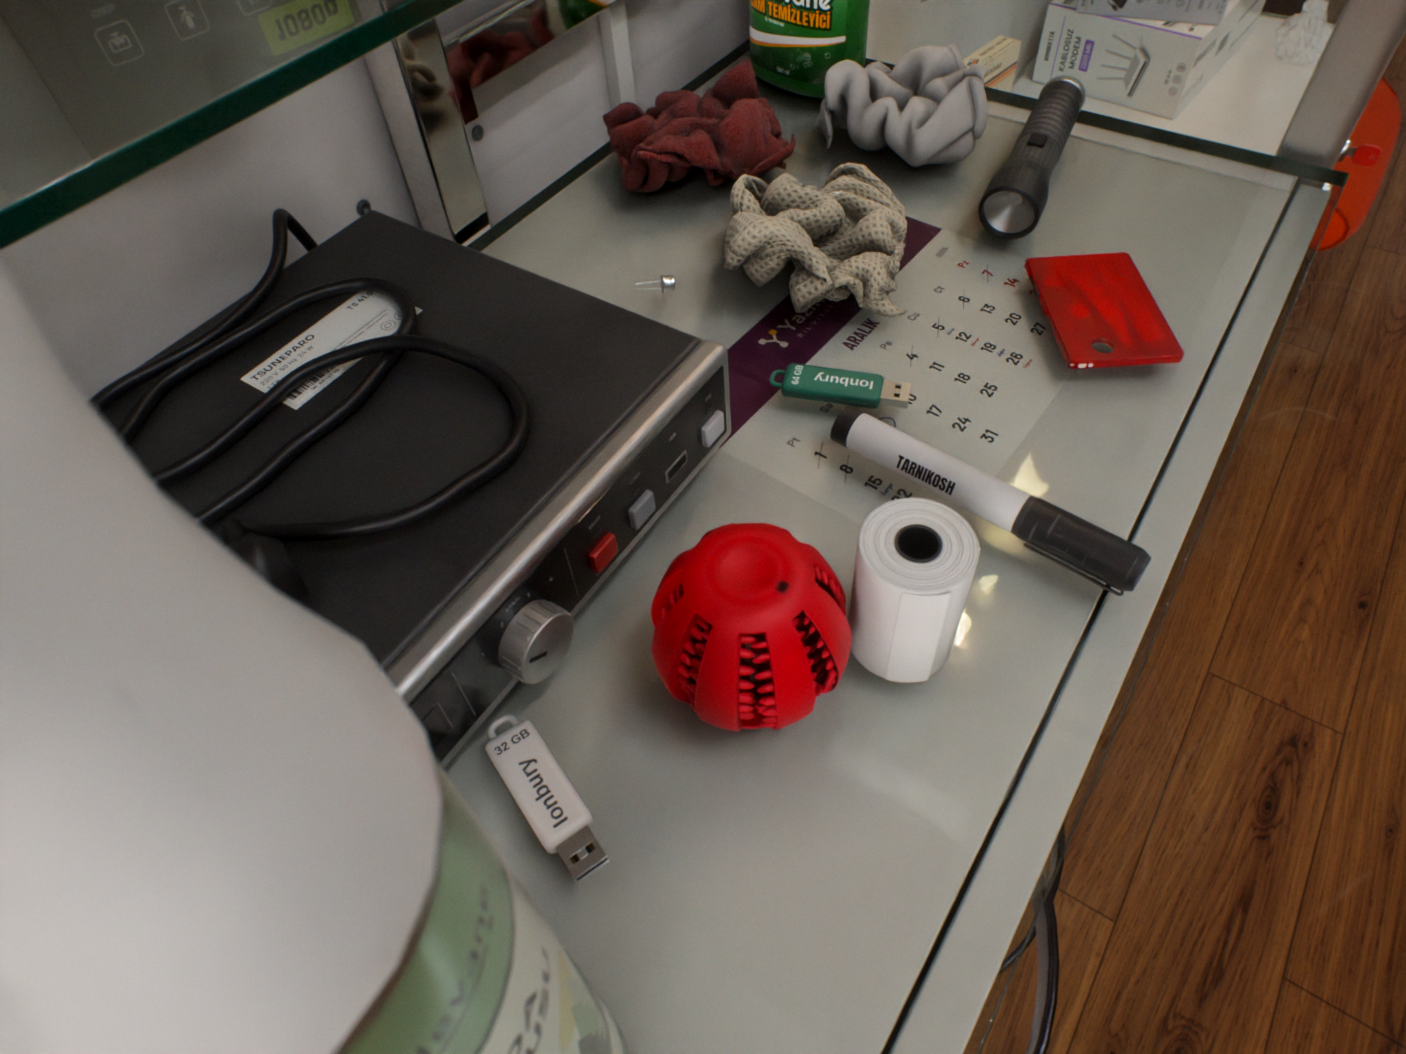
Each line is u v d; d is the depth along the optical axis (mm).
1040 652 342
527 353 368
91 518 65
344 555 306
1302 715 1343
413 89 451
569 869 283
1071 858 1231
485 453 333
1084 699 332
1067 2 1101
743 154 526
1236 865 1213
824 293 451
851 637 306
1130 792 1284
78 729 65
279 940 81
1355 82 493
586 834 290
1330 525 1561
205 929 76
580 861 285
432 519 314
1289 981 1123
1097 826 1256
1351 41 482
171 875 73
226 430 338
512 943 136
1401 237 2062
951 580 284
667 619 291
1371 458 1651
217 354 371
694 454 374
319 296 391
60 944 70
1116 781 1295
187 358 366
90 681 65
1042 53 1142
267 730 80
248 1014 80
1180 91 1067
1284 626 1440
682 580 290
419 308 391
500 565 299
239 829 77
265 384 364
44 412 63
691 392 352
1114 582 337
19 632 60
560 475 324
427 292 398
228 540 296
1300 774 1287
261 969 80
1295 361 1823
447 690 288
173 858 73
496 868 135
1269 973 1130
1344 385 1773
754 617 277
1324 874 1200
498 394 353
